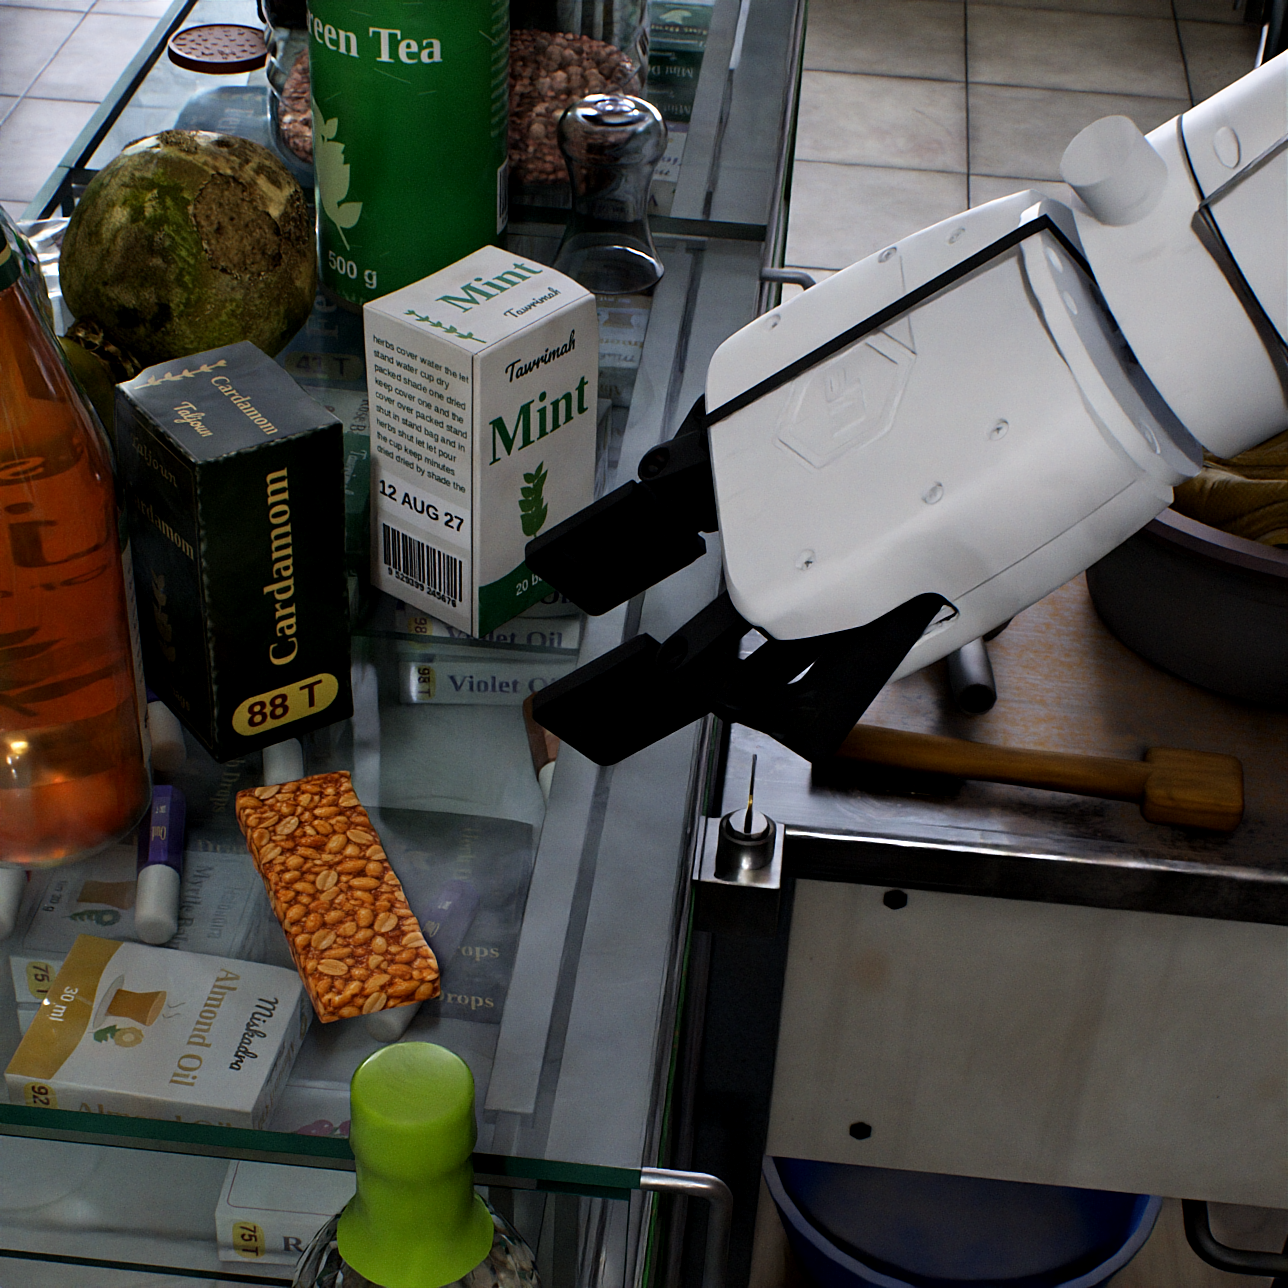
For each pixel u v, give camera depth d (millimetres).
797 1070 1327
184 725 925
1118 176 516
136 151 1076
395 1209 649
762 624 568
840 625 567
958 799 1205
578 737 629
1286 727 1265
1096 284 558
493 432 928
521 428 941
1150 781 1187
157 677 934
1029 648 1312
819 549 560
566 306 932
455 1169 647
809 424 582
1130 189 519
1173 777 1187
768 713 577
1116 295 528
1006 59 4376
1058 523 547
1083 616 1339
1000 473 538
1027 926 1245
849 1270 1697
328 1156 769
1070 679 1291
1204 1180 1350
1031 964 1261
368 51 1109
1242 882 1172
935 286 563
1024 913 1239
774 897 1113
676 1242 1730
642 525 641
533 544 652
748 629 591
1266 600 1206
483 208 1175
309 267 1094
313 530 872
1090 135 525
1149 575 1249
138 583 917
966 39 4456
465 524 951
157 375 873
